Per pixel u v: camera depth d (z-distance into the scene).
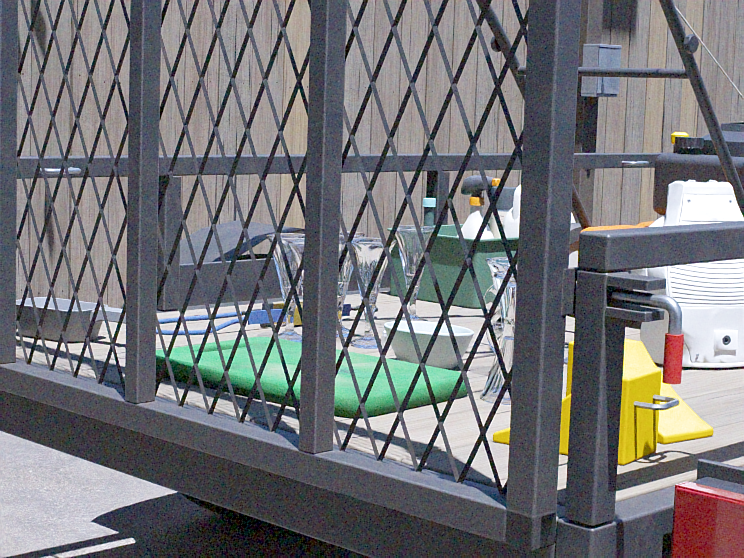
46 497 3.581
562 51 1.536
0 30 2.268
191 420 1.994
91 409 2.157
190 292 2.038
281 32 1.875
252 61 5.162
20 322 2.643
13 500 3.544
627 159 4.078
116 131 4.798
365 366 2.303
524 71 2.879
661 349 2.568
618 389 1.593
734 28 7.276
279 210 5.333
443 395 2.208
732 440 2.022
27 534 3.281
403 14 5.655
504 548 1.678
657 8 6.805
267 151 5.255
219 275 3.163
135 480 3.767
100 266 4.810
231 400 2.173
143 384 2.082
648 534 1.665
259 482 1.971
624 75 2.718
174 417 2.019
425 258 1.724
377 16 5.561
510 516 1.611
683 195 2.591
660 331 2.561
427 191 3.579
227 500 2.020
